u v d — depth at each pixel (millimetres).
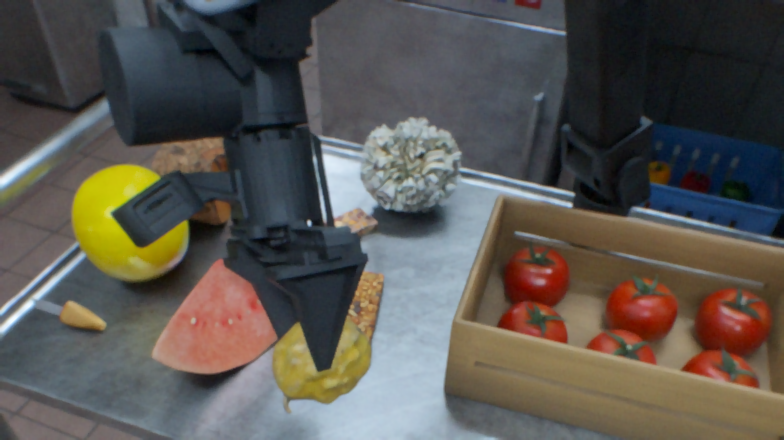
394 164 718
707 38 1882
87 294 667
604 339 567
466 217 776
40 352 613
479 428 573
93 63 2531
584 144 612
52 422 1588
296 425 568
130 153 2382
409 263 717
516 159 1617
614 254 667
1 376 577
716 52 1899
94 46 2509
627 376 515
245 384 596
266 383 598
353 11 1512
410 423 574
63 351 615
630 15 504
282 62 392
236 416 572
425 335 645
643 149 623
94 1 2443
